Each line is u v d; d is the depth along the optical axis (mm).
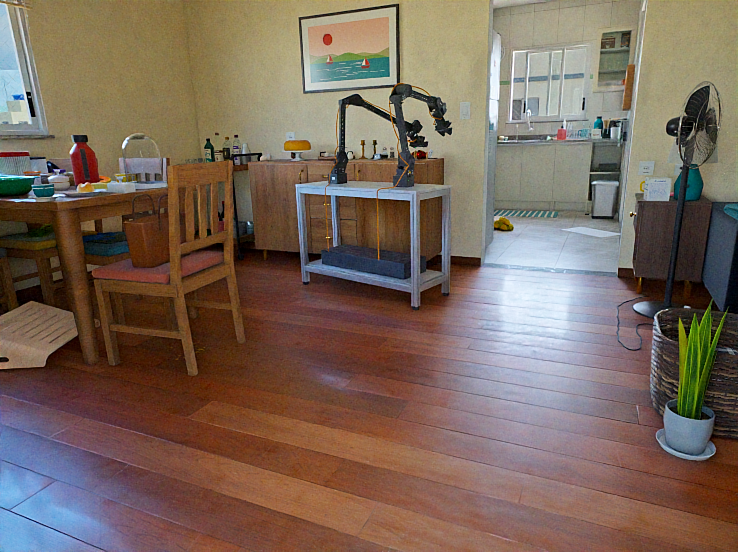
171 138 4437
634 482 1490
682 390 1596
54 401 2052
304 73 4118
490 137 4166
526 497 1438
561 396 1978
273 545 1294
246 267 4109
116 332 2777
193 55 4531
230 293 2517
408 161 3014
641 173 3330
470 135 3721
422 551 1262
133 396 2073
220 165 2284
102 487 1532
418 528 1335
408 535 1313
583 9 6384
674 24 3072
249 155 4286
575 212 6405
